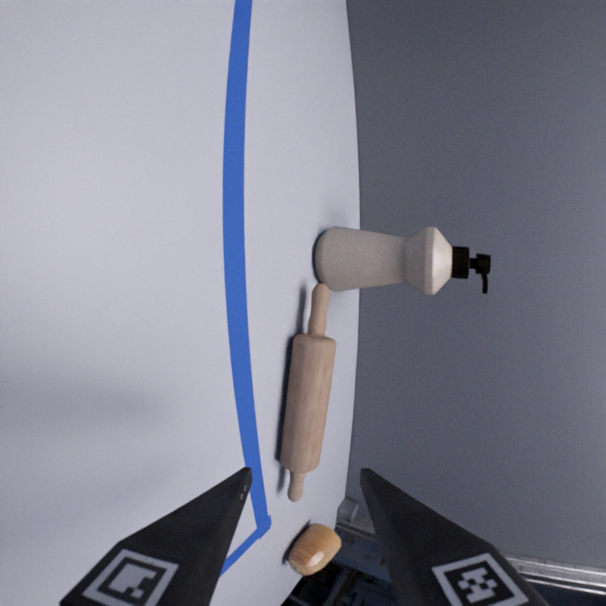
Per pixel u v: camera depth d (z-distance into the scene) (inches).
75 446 3.57
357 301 15.73
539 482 10.67
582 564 8.24
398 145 12.89
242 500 3.44
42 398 3.13
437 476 14.63
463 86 10.00
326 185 11.14
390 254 9.19
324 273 10.39
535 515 10.70
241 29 5.53
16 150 2.33
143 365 4.96
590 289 8.62
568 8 5.20
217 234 6.41
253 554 8.68
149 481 4.96
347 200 13.26
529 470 11.08
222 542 2.34
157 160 4.65
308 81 9.02
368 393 16.67
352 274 10.00
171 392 5.60
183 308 5.78
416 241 8.65
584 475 8.95
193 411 6.17
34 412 2.97
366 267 9.64
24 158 2.48
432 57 10.33
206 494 3.08
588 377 8.99
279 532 10.44
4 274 2.55
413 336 14.50
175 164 5.04
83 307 3.81
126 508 4.33
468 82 9.78
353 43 12.44
